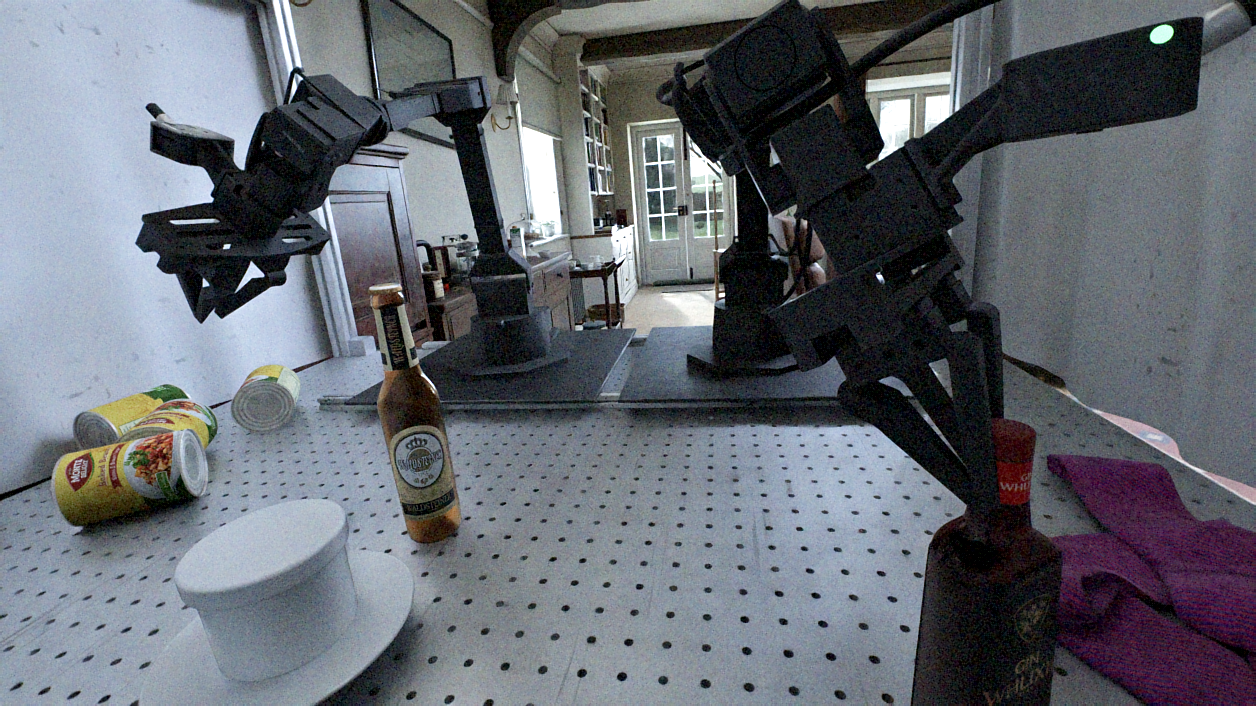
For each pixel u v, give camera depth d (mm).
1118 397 574
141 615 391
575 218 5199
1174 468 470
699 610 356
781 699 288
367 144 510
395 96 611
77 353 690
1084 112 156
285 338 1031
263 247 450
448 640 347
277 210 436
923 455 209
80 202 687
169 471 526
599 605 367
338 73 1992
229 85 920
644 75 6204
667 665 316
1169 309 519
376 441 671
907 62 5703
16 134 631
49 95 657
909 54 5774
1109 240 566
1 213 618
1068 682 283
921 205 198
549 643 339
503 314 863
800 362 181
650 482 522
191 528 504
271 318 998
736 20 4688
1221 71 448
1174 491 417
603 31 4719
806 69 221
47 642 371
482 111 725
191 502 554
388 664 332
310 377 980
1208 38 149
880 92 6671
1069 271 663
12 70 625
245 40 946
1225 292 435
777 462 540
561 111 4958
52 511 557
